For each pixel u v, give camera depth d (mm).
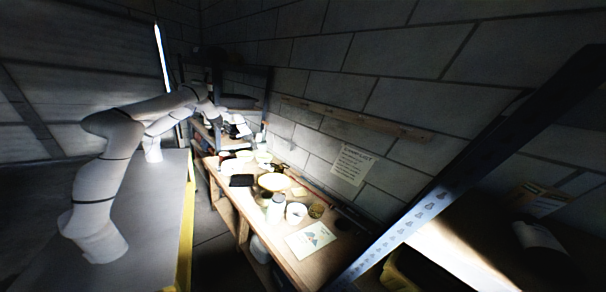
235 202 915
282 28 1111
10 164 1823
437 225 375
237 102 1316
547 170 482
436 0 565
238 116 1163
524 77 474
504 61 493
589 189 441
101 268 599
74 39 1621
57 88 1734
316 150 1141
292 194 1057
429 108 645
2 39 1414
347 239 802
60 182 1733
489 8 491
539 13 437
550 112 199
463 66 555
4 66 1490
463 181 271
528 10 446
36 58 1559
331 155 1055
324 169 1128
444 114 617
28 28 1454
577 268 271
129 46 1859
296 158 1322
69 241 665
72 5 1513
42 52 1561
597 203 438
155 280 592
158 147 1232
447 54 576
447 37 566
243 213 852
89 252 560
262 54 1334
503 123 227
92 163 438
